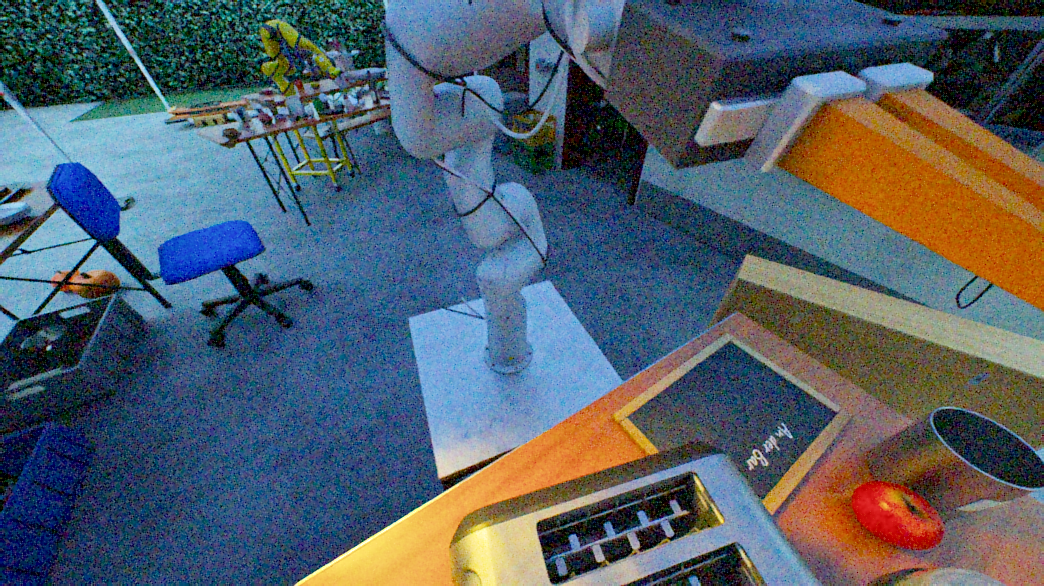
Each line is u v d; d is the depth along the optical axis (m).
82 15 6.440
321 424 1.487
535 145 3.464
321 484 1.299
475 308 0.967
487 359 0.815
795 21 0.123
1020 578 0.358
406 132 0.428
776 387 0.532
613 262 2.378
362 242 2.637
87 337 1.892
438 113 0.425
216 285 2.254
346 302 2.102
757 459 0.449
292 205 3.157
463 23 0.339
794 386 0.532
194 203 3.226
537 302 0.982
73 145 4.723
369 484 1.296
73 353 1.730
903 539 0.355
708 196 2.387
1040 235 0.076
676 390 0.531
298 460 1.370
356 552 0.384
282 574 1.094
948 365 0.885
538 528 0.281
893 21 0.121
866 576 0.361
